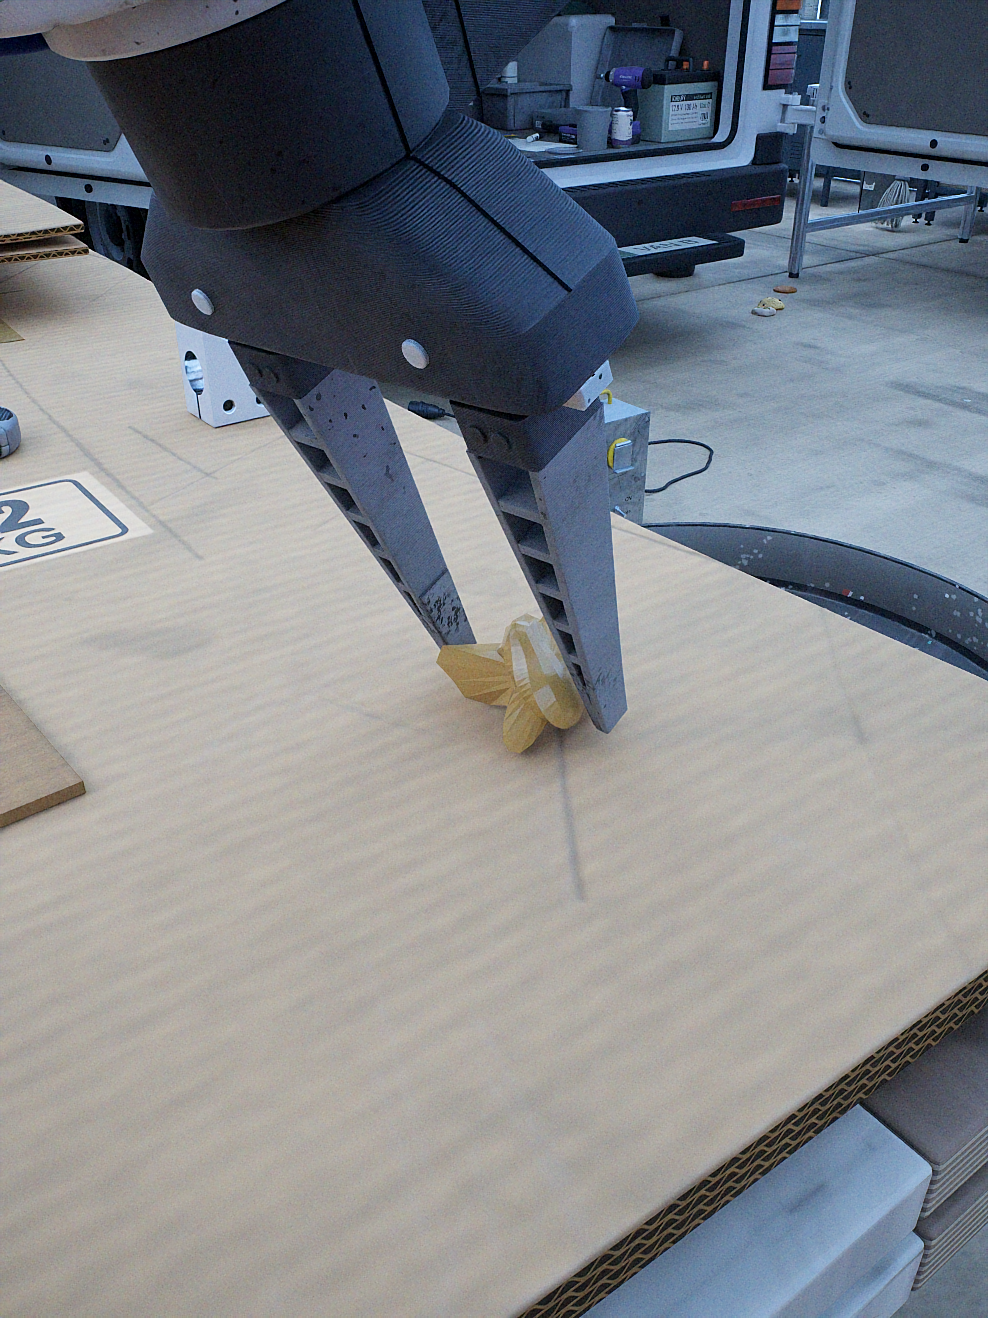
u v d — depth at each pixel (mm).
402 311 189
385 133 180
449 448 489
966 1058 239
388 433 276
